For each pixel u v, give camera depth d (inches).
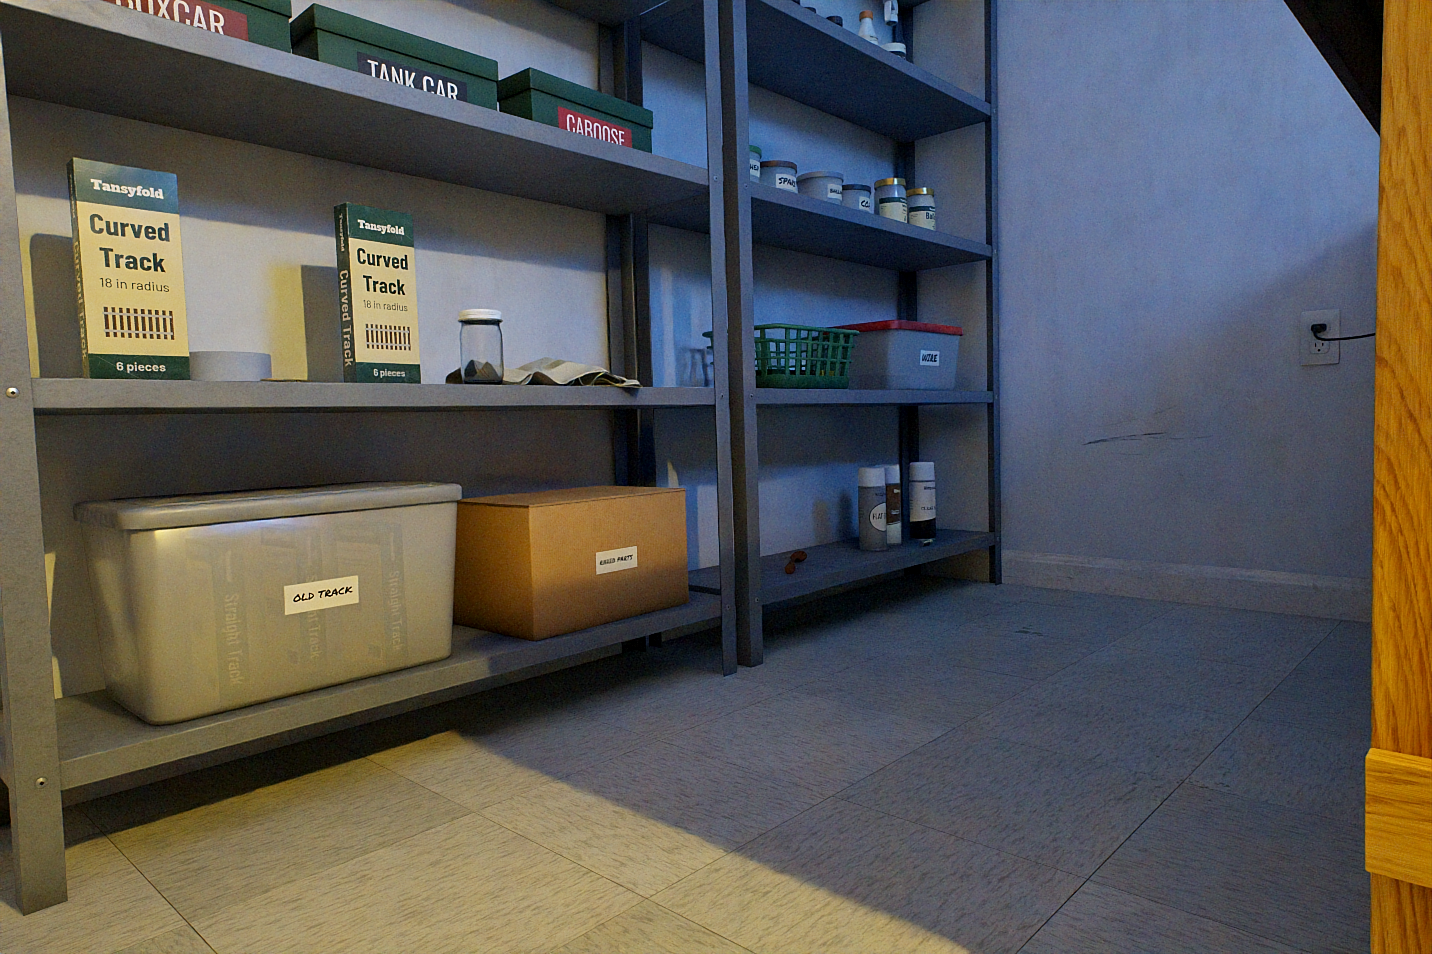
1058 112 89.18
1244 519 80.34
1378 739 19.91
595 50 68.65
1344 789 42.29
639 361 71.70
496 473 62.88
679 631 75.75
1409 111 18.87
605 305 69.82
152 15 37.21
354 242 48.15
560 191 61.76
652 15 68.37
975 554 97.78
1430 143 18.68
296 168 52.62
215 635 41.62
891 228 78.48
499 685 62.81
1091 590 89.40
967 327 97.16
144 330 41.24
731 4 62.86
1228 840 37.56
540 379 54.59
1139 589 86.30
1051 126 89.73
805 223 73.99
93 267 39.85
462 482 60.94
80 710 42.02
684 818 40.92
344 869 37.23
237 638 42.24
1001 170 93.50
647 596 59.33
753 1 65.19
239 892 35.70
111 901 35.42
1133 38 84.12
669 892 34.54
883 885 34.61
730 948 30.78
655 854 37.60
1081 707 54.76
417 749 50.91
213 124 46.94
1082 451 89.63
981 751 48.04
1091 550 89.65
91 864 38.56
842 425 93.51
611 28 68.90
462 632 55.46
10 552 34.03
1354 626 73.08
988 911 32.63
